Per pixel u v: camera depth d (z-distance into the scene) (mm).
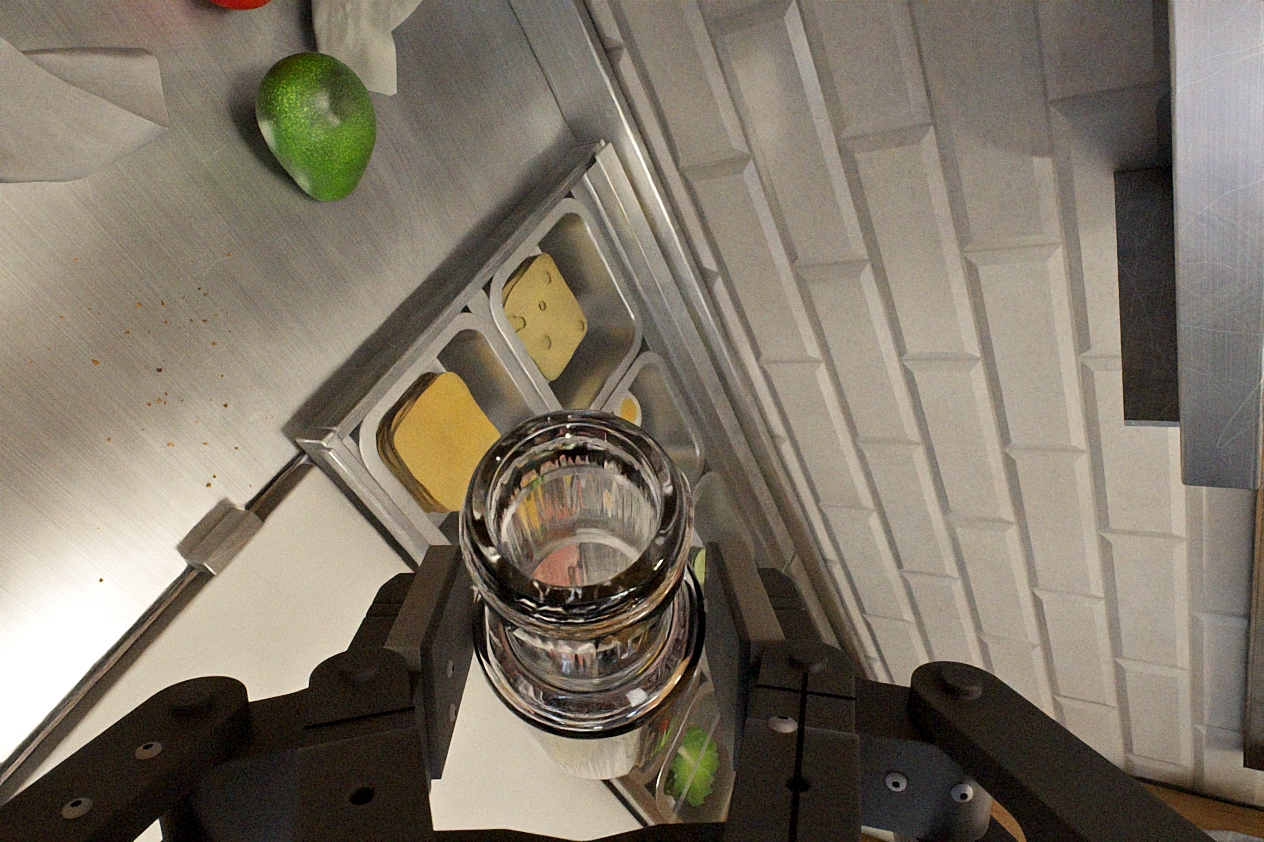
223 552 482
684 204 766
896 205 668
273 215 521
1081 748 94
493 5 661
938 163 631
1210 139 286
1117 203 548
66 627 439
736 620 123
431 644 116
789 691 104
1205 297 326
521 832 84
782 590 141
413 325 594
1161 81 527
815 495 990
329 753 85
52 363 429
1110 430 730
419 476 655
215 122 491
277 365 527
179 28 473
